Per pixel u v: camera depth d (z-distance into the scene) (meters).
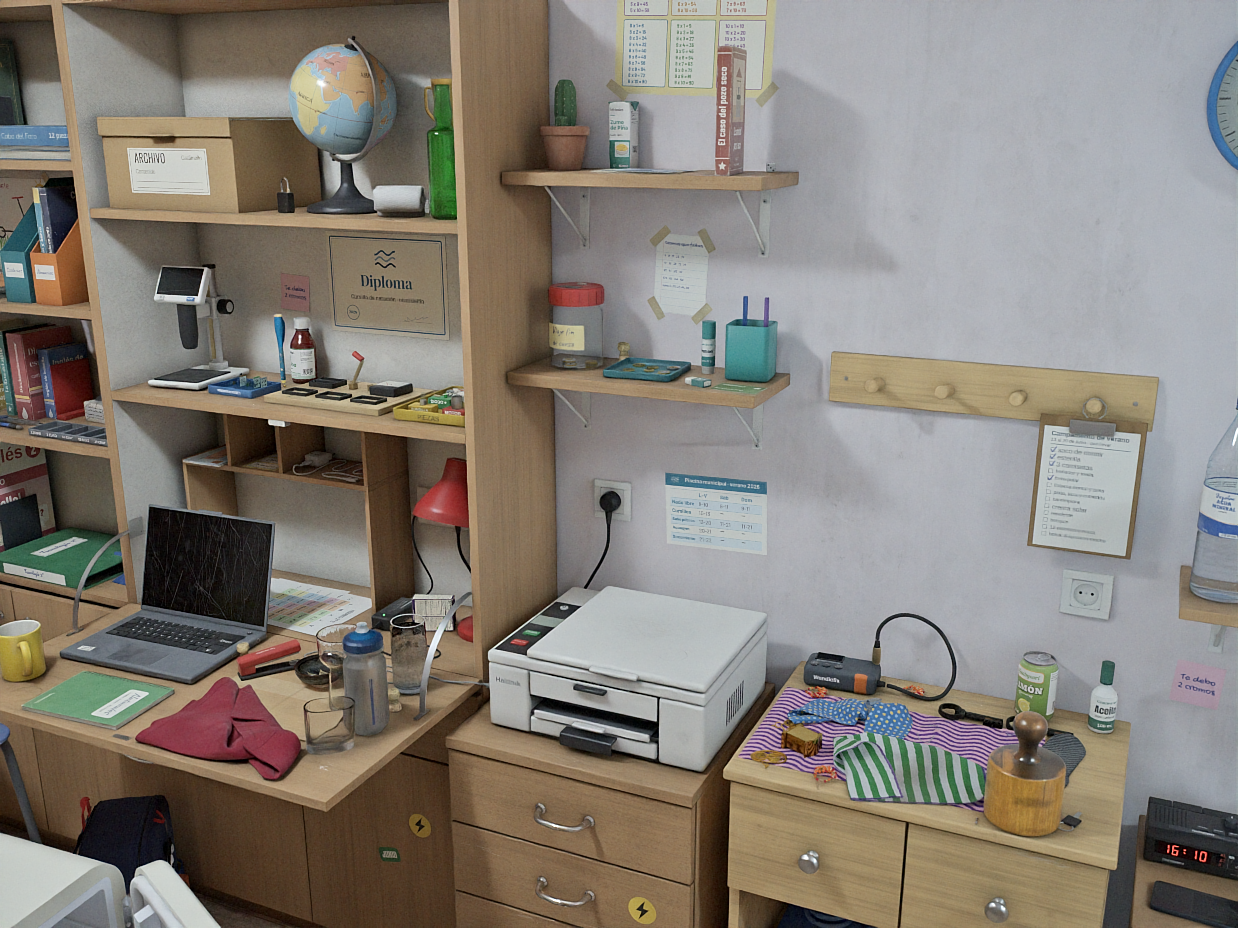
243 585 2.454
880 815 1.842
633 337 2.314
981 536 2.129
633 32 2.153
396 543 2.575
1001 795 1.755
